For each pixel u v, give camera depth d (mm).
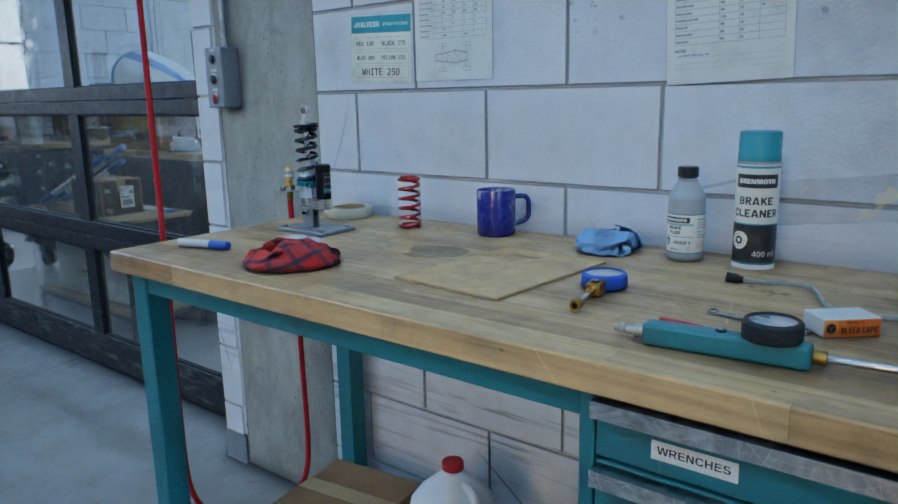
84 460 2486
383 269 1242
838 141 1179
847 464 657
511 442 1716
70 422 2784
